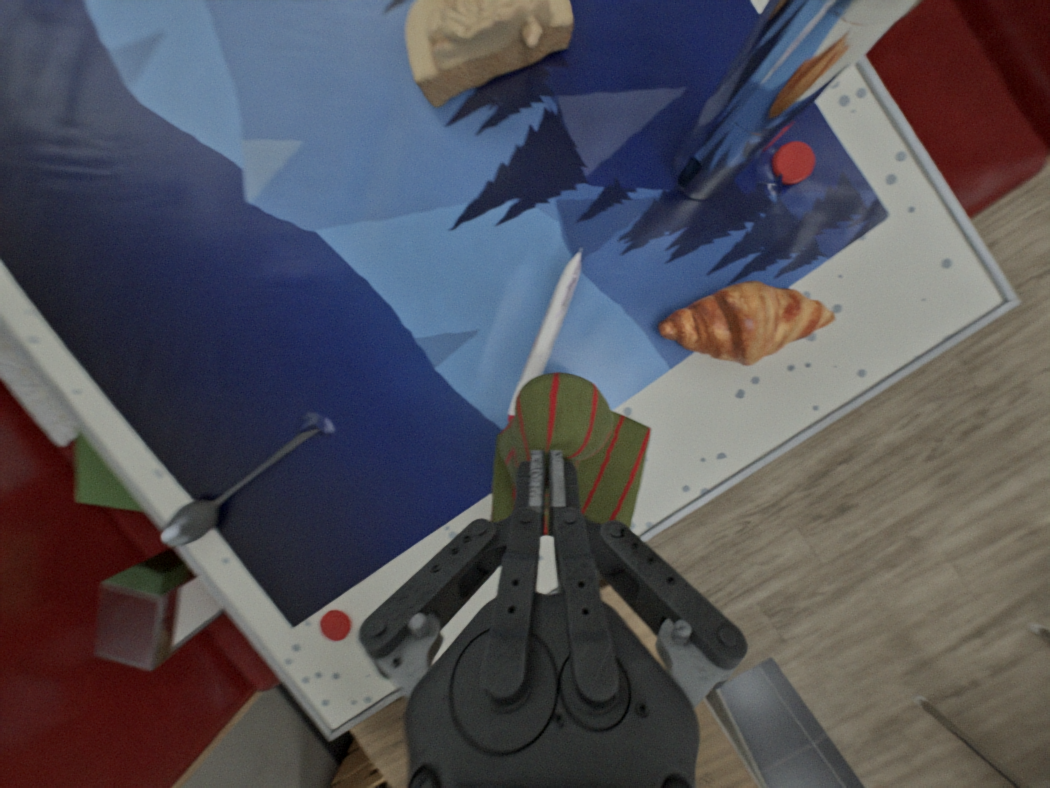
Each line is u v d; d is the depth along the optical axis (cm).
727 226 31.4
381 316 33.9
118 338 35.7
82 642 59.2
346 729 38.6
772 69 18.0
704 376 32.9
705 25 29.9
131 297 35.2
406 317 33.8
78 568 63.9
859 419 104.7
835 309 31.6
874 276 31.2
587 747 10.1
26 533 61.2
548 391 21.4
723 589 112.2
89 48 33.0
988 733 112.0
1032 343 100.0
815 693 113.9
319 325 34.4
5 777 47.1
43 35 33.1
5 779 47.0
